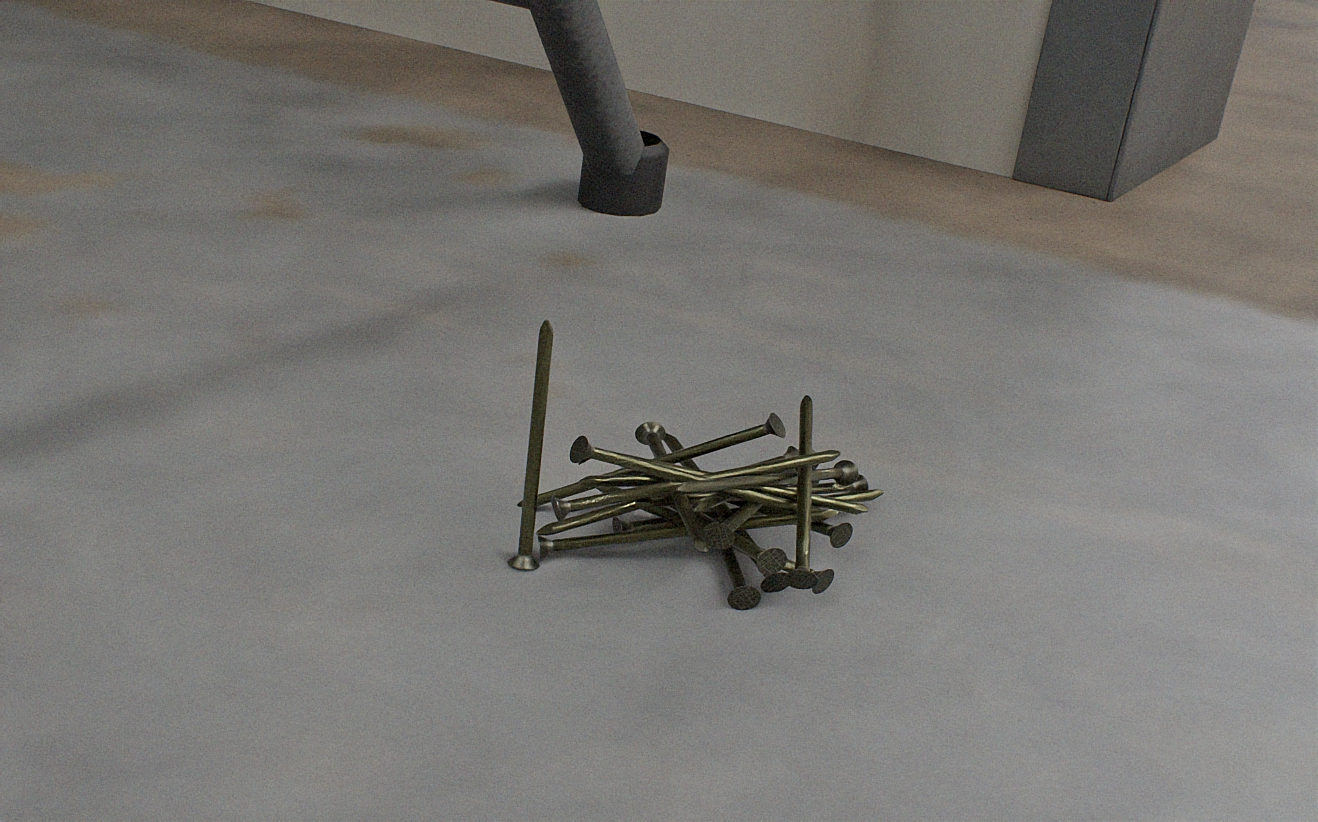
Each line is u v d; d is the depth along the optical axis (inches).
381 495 25.37
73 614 22.15
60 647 21.53
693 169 38.64
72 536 23.68
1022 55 39.15
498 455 26.71
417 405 27.86
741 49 41.74
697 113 42.09
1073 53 38.57
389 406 27.75
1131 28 37.90
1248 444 29.45
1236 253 37.28
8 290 30.09
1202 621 24.51
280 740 20.39
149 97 39.37
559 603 23.39
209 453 25.94
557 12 32.00
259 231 33.35
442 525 24.81
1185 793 21.12
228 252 32.36
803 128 41.78
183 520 24.29
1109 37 38.15
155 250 32.12
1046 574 25.20
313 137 38.12
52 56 41.23
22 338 28.59
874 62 40.55
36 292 30.13
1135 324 33.44
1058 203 38.96
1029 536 26.10
